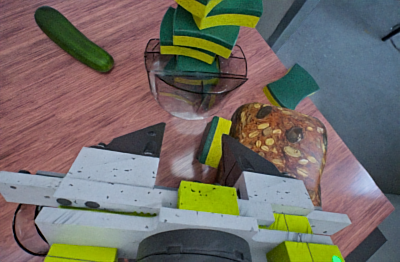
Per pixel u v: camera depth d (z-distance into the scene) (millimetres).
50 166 329
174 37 266
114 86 372
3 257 294
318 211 132
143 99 373
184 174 350
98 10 405
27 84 355
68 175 98
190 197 93
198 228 87
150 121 365
